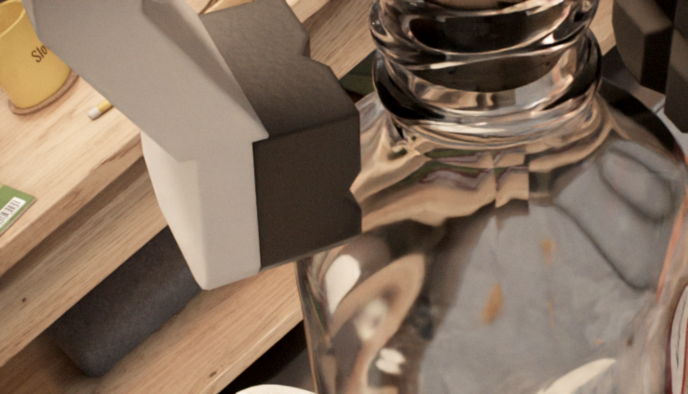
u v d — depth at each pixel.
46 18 0.122
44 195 1.787
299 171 0.144
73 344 2.057
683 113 0.164
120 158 1.790
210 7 1.891
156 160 0.154
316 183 0.146
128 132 1.797
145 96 0.131
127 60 0.127
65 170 1.804
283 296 2.040
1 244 1.757
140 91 0.130
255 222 0.146
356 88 2.266
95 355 2.078
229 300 2.086
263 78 0.146
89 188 1.783
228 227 0.145
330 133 0.142
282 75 0.146
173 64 0.130
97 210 1.841
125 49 0.126
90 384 2.098
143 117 0.132
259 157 0.141
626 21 0.170
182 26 0.138
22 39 1.894
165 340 2.090
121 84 0.129
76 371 2.133
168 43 0.128
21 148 1.889
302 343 2.177
